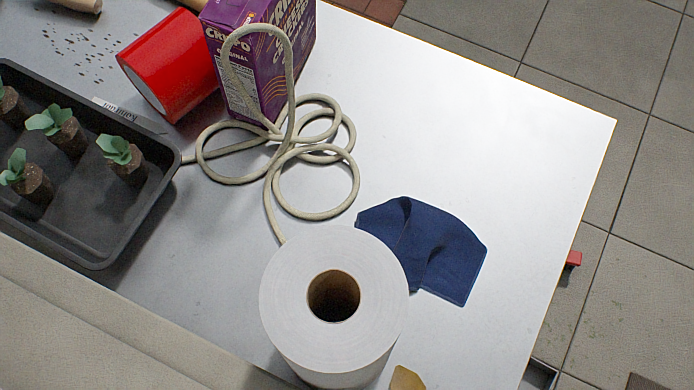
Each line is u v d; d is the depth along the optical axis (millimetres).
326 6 912
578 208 797
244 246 779
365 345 509
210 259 773
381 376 722
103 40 891
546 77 1869
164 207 798
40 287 674
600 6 1964
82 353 642
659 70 1878
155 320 662
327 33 895
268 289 526
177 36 762
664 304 1618
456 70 872
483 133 836
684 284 1637
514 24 1937
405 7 1961
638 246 1679
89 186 804
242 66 702
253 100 769
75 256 728
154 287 760
